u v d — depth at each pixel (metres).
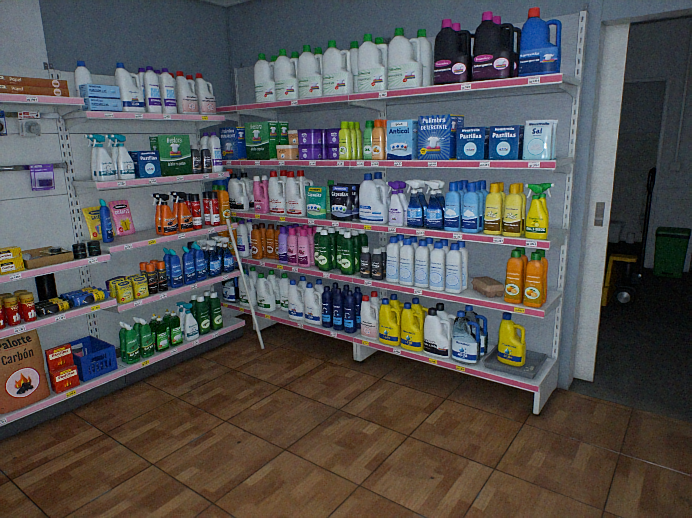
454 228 2.681
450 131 2.585
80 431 2.621
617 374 3.085
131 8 3.330
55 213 2.939
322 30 3.445
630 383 2.969
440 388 2.971
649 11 2.315
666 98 5.102
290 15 3.586
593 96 2.524
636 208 6.755
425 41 2.713
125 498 2.112
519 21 2.664
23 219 2.803
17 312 2.539
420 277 2.878
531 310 2.496
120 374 3.020
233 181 3.708
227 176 3.571
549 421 2.597
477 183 2.634
